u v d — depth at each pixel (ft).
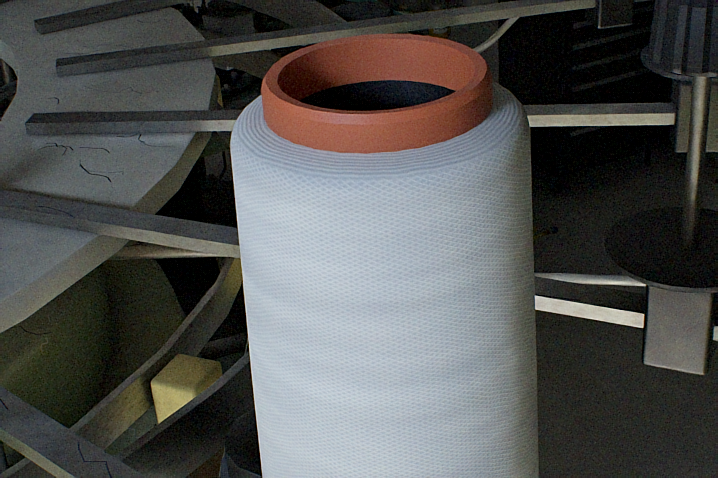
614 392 13.561
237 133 0.969
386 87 1.057
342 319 0.941
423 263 0.914
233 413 1.999
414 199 0.888
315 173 0.894
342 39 1.036
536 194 17.902
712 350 1.881
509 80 17.809
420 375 0.962
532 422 1.083
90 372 3.091
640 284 2.800
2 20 3.484
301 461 1.037
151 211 2.471
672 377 13.745
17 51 3.240
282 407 1.025
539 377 13.892
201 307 2.594
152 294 3.602
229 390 1.974
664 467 12.402
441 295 0.933
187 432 1.910
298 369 0.987
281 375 1.006
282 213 0.920
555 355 14.257
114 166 2.561
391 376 0.959
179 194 11.118
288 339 0.979
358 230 0.899
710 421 13.013
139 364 3.276
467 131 0.924
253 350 1.045
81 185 2.488
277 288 0.962
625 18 3.285
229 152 16.534
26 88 2.994
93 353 3.112
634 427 12.998
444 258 0.919
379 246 0.904
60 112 2.844
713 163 18.466
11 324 2.138
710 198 17.477
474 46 17.672
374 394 0.969
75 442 1.691
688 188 1.781
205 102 2.846
